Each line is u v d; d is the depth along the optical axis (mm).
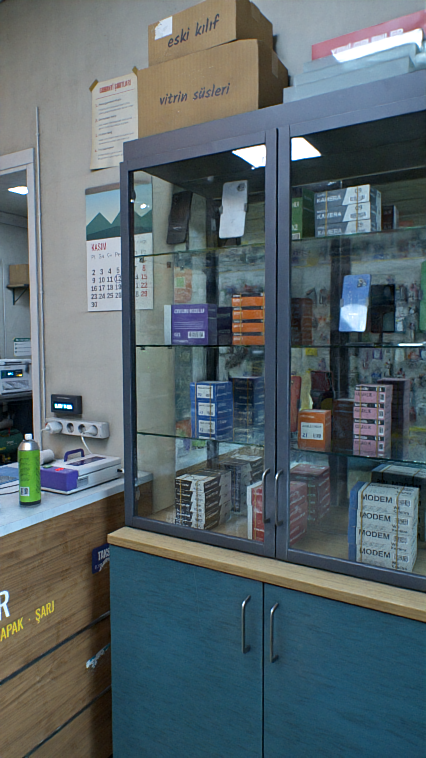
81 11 1933
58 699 1541
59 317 2082
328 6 1485
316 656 1244
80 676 1615
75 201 2003
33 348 2158
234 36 1384
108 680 1725
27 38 2078
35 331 2140
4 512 1465
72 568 1572
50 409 2139
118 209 1896
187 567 1415
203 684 1412
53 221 2067
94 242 1961
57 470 1640
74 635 1585
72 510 1564
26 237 6466
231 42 1393
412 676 1135
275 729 1311
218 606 1373
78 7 1939
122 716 1566
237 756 1372
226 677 1374
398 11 1394
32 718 1461
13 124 2146
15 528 1393
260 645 1318
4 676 1378
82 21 1933
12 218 6245
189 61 1455
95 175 1946
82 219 1991
